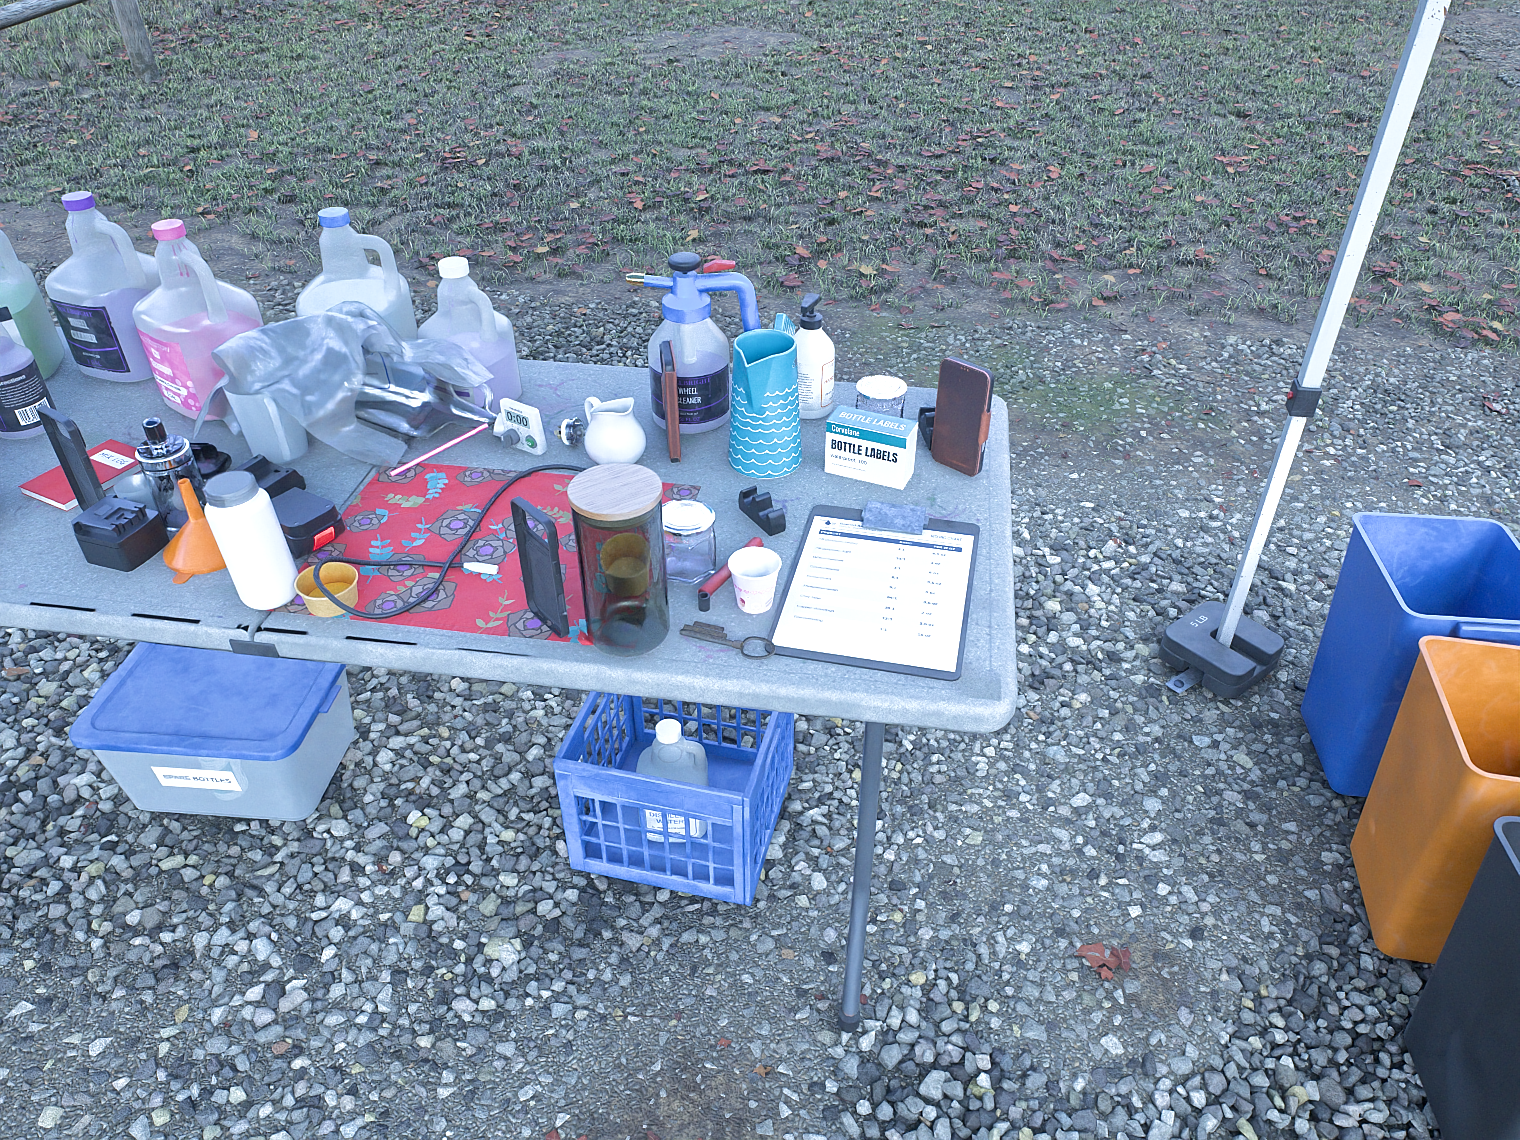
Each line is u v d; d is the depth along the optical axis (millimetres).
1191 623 2377
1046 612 2531
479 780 2138
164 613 1370
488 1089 1653
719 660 1294
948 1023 1734
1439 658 1761
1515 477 2975
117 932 1883
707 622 1349
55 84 6379
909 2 8114
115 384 1849
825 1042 1713
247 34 7321
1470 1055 1508
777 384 1524
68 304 1777
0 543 1490
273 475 1563
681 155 5284
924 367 3493
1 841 2044
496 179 5046
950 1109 1632
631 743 2178
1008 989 1780
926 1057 1690
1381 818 1846
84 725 1950
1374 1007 1749
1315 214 4591
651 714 2293
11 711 2301
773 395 1531
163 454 1438
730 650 1308
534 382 1845
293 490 1497
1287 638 2462
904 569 1424
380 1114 1623
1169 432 3167
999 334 3681
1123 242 4337
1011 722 2252
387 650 1323
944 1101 1650
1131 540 2752
